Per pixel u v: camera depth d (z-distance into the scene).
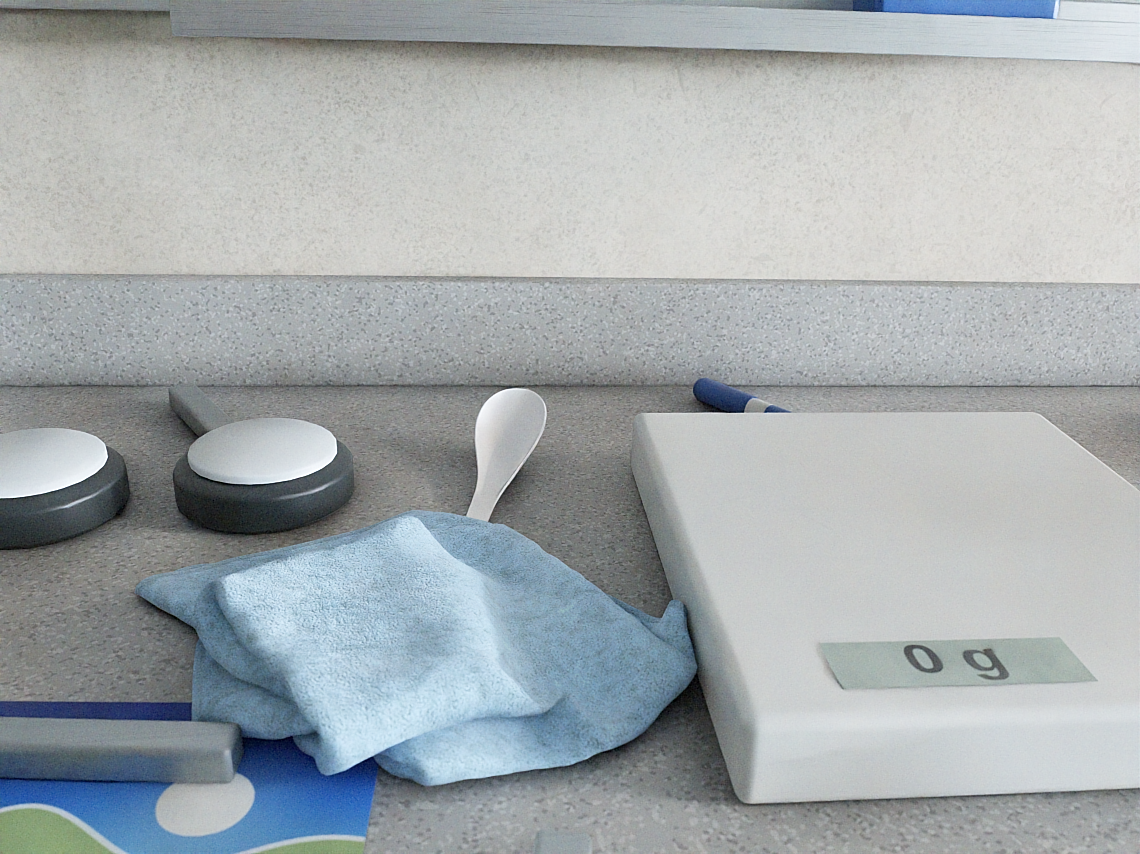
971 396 0.805
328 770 0.385
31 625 0.485
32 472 0.554
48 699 0.435
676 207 0.777
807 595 0.453
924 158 0.777
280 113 0.731
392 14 0.616
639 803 0.390
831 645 0.417
